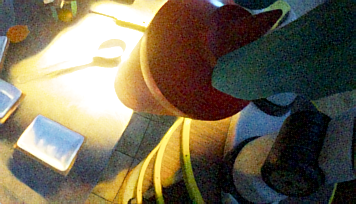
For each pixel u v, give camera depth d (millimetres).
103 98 552
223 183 324
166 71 107
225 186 315
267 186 235
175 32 110
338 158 123
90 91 569
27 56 660
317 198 226
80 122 494
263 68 50
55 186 367
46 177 382
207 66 95
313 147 180
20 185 362
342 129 146
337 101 1233
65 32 757
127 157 1166
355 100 1160
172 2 125
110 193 985
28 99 539
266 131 393
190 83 99
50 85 579
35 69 621
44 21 800
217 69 77
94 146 445
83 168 402
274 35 52
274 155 224
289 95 399
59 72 617
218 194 329
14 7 863
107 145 447
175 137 658
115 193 985
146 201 641
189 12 113
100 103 539
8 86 515
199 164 395
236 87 70
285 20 394
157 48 113
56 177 383
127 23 785
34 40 718
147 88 130
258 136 364
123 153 1188
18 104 496
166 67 107
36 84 579
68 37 737
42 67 629
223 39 91
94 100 546
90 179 382
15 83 577
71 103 537
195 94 98
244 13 96
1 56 595
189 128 475
